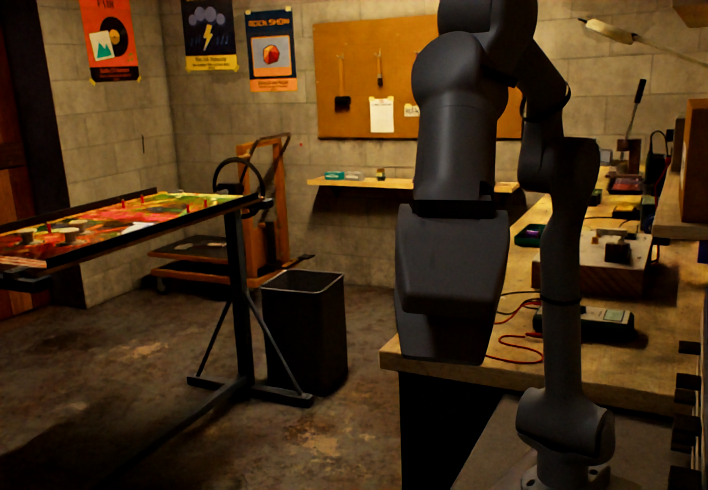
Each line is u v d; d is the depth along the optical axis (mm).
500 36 580
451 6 604
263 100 4596
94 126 4336
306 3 4280
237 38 4558
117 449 2740
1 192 4142
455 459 1341
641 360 1248
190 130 4923
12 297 4267
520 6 585
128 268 4699
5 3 4007
